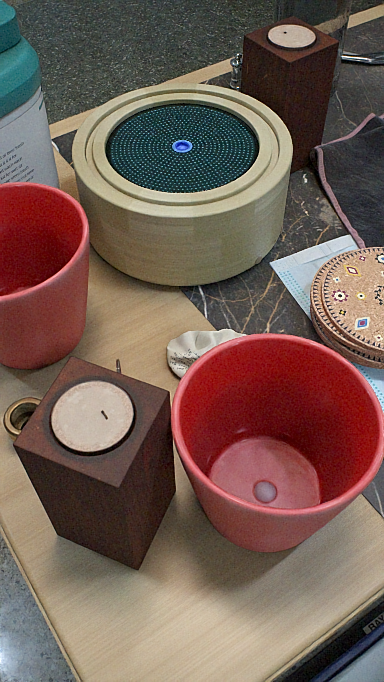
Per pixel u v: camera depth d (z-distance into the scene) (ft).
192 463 1.008
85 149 1.612
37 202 1.445
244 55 1.720
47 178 1.640
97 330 1.569
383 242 1.725
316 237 1.755
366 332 1.421
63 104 7.228
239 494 1.280
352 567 1.214
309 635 1.140
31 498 1.305
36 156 1.561
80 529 1.156
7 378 1.486
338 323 1.437
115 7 8.655
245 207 1.470
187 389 1.105
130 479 0.955
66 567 1.219
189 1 8.740
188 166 1.567
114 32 8.228
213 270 1.592
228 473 1.310
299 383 1.220
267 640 1.136
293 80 1.647
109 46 8.010
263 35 1.678
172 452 1.167
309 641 1.137
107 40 8.103
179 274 1.588
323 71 1.698
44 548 1.242
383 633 2.226
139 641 1.137
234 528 1.101
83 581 1.203
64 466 0.934
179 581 1.201
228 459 1.330
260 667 1.109
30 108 1.467
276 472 1.308
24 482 1.327
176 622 1.157
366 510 1.283
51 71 7.665
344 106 2.138
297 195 1.862
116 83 7.482
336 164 1.876
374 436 1.054
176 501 1.299
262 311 1.596
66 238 1.474
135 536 1.101
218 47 7.966
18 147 1.492
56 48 7.998
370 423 1.079
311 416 1.260
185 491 1.312
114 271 1.689
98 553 1.235
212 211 1.447
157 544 1.245
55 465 0.946
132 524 1.054
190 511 1.286
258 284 1.651
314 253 1.700
